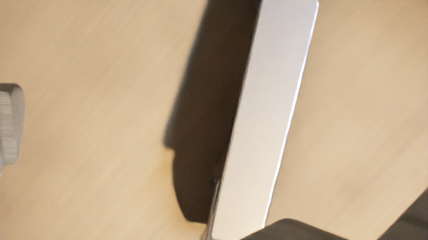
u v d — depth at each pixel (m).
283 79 0.171
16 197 0.195
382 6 0.178
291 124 0.189
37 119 0.186
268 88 0.172
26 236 0.200
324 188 0.198
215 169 0.191
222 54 0.181
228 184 0.179
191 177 0.194
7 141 0.115
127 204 0.197
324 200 0.199
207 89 0.184
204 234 0.191
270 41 0.168
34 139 0.188
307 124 0.190
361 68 0.184
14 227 0.198
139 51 0.180
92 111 0.185
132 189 0.195
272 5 0.166
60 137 0.188
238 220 0.182
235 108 0.176
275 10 0.166
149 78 0.183
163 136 0.189
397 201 0.200
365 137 0.192
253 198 0.180
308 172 0.195
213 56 0.181
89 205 0.196
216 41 0.180
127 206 0.197
